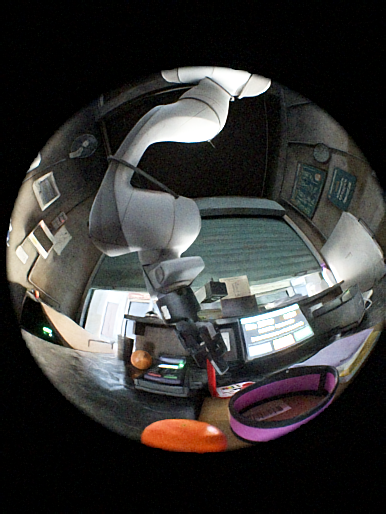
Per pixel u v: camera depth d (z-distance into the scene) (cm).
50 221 33.0
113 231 9.0
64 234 57.2
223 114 6.8
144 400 5.4
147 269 18.1
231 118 71.4
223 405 5.8
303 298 36.6
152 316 44.2
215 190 195.6
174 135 9.6
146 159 131.0
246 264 83.3
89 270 100.1
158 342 40.6
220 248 98.7
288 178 109.5
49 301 29.1
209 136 11.6
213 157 140.9
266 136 88.6
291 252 85.7
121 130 62.6
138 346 38.4
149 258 18.8
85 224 90.6
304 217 105.4
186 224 15.0
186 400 7.7
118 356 20.8
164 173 160.8
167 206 12.6
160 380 11.1
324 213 67.3
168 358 22.1
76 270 77.4
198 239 110.4
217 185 186.8
